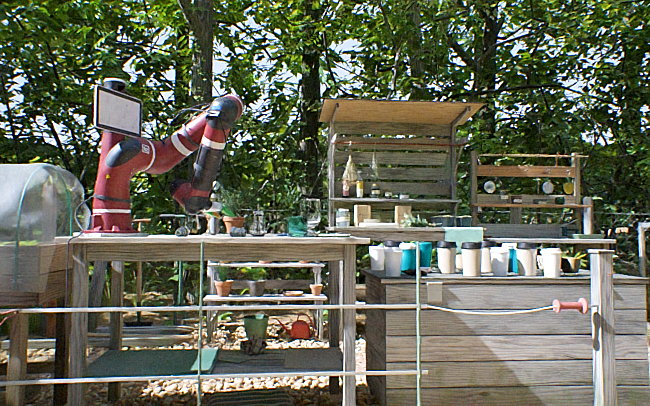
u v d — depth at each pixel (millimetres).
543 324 2150
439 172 4370
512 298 2142
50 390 2585
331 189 4235
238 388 2619
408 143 4092
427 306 2105
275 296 3711
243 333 3890
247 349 2312
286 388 2587
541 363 2142
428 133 4375
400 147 4345
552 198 4420
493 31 9030
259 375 1864
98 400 2401
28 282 1913
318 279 3861
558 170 4436
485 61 9059
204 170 2003
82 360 1922
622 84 6617
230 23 6430
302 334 3705
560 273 2405
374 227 3727
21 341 1923
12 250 1913
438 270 2503
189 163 5476
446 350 2105
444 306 2112
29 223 4888
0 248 1910
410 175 4343
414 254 2305
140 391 2551
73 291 1927
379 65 7263
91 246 1953
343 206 4275
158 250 1977
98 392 2552
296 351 2369
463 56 9301
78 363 1918
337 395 2490
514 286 2145
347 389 2012
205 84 5482
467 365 2111
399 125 4353
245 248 2010
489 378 2118
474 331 2119
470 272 2179
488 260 2410
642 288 2200
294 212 4066
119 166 1990
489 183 4335
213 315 3788
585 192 5701
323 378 2747
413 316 2097
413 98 7697
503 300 2138
